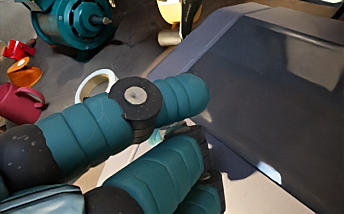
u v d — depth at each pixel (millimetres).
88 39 516
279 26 134
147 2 596
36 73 587
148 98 53
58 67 591
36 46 766
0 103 414
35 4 415
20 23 757
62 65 588
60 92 514
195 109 61
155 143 93
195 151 57
